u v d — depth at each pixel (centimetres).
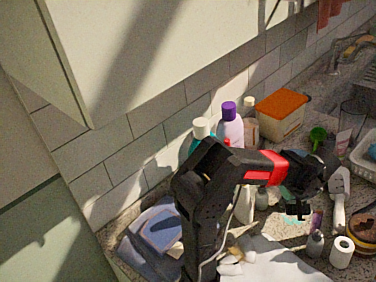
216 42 46.7
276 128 109.8
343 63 137.9
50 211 74.3
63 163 70.2
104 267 96.8
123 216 90.1
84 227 84.2
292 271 76.6
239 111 115.4
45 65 36.8
